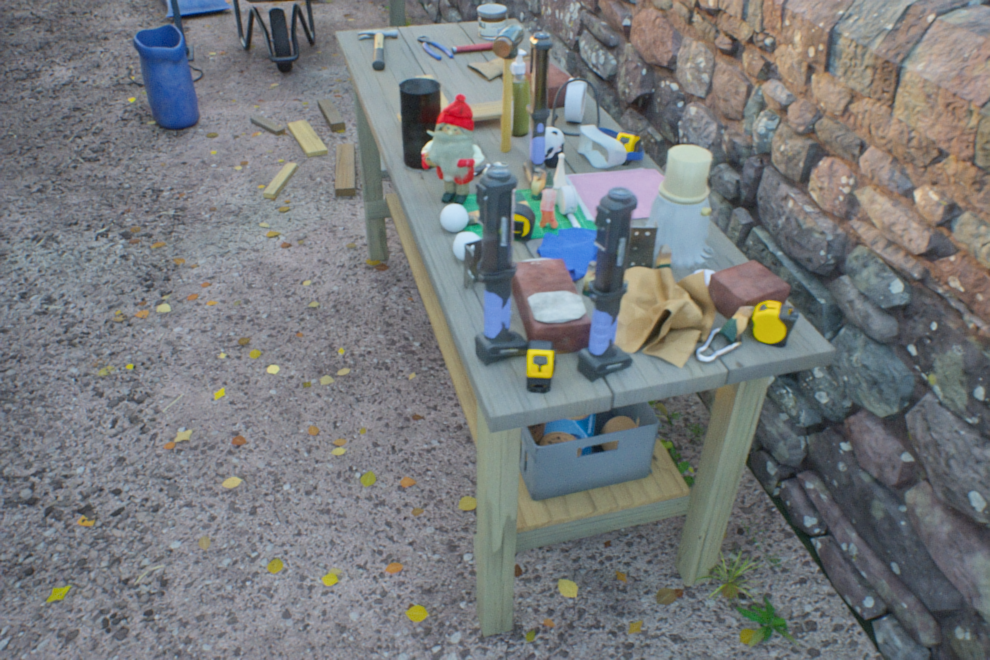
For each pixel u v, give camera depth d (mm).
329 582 2060
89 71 4805
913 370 1784
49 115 4298
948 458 1661
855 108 1802
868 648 1941
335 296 3046
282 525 2205
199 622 1973
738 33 2189
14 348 2781
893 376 1815
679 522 2231
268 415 2540
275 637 1944
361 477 2336
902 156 1705
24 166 3836
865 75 1753
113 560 2103
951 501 1675
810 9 1914
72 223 3427
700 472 1887
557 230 1806
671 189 1647
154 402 2579
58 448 2418
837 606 2030
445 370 2720
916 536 1827
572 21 3308
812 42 1886
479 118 2206
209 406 2568
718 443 1780
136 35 4069
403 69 2575
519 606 2019
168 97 4044
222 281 3114
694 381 1430
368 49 2715
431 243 1761
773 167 2168
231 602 2017
